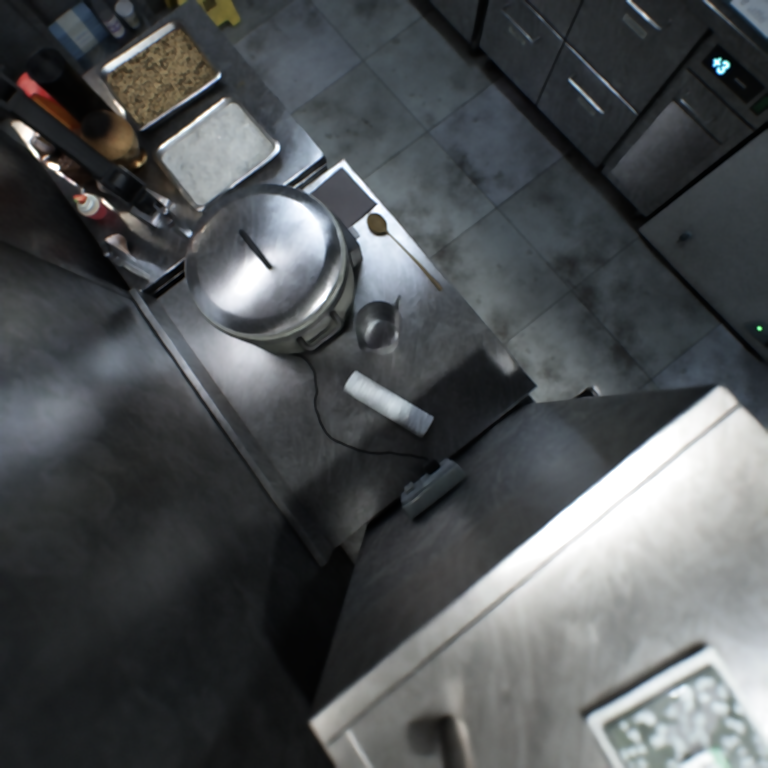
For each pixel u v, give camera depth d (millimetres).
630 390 1849
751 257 1536
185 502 642
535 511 457
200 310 856
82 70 1960
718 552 397
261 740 464
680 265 1823
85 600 395
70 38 1931
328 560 988
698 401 418
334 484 1033
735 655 385
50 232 1001
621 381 1857
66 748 311
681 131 1449
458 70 2116
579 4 1453
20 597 350
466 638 399
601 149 1758
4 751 281
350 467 1036
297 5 2220
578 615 396
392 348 998
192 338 1105
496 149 2044
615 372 1864
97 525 466
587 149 1820
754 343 1771
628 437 457
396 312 936
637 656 389
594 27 1459
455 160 2048
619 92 1532
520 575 404
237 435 967
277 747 477
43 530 407
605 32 1439
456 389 1048
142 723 367
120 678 376
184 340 1094
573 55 1590
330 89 2141
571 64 1621
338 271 840
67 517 439
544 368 1884
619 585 398
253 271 821
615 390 1853
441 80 2113
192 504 655
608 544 403
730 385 1829
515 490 563
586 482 431
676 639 389
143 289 1100
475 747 386
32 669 324
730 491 404
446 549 545
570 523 408
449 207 2015
